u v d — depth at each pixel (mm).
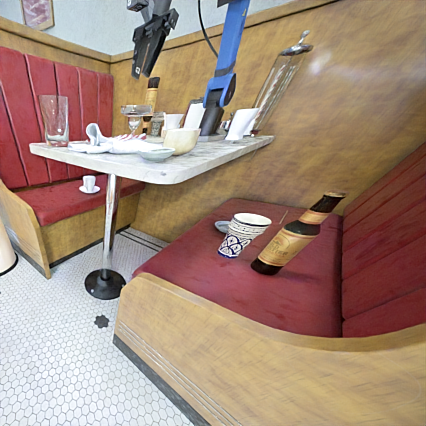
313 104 826
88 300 1034
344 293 453
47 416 637
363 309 388
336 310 459
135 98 1277
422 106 700
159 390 700
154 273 545
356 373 268
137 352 692
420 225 424
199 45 980
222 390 459
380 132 762
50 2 1450
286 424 380
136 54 569
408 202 518
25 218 927
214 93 785
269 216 877
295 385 331
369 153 792
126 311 614
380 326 329
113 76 1326
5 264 1190
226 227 774
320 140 849
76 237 1225
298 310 450
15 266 1269
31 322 916
